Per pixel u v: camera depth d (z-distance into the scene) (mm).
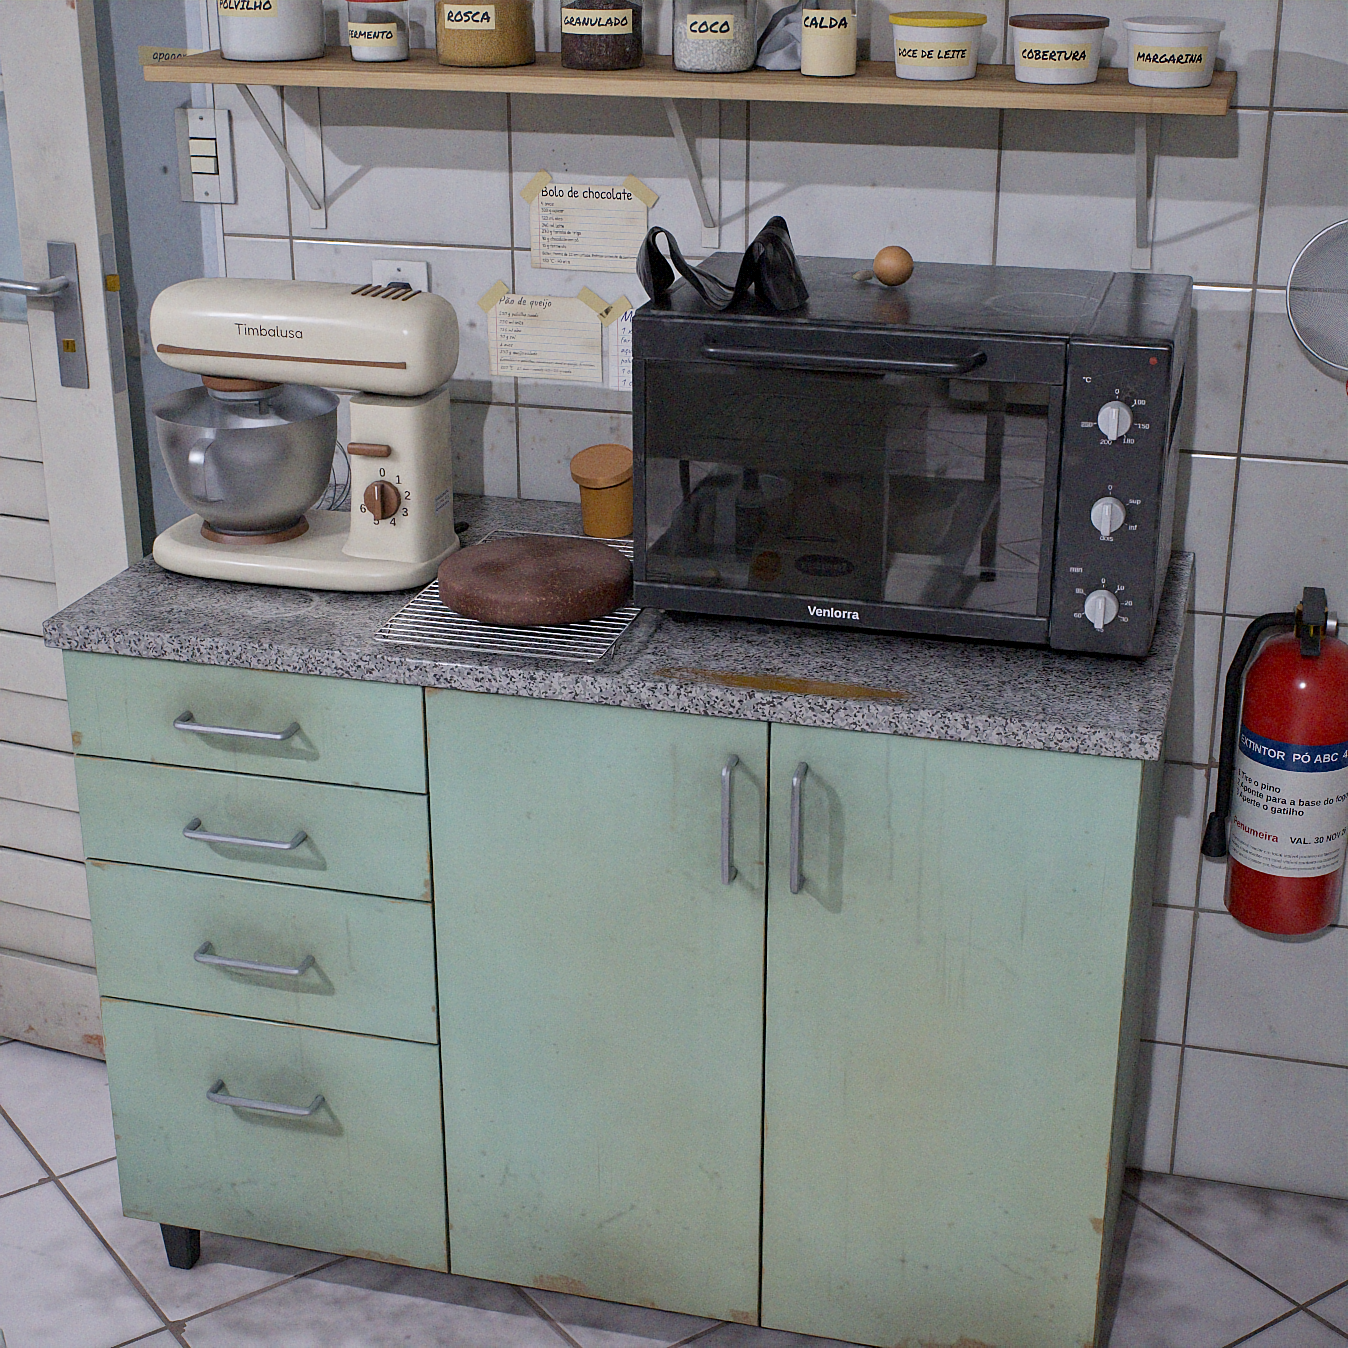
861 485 2307
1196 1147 2982
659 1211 2529
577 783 2363
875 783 2270
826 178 2658
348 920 2502
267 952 2548
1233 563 2691
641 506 2377
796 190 2673
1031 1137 2367
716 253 2602
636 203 2728
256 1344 2679
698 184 2626
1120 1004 2284
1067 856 2242
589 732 2337
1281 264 2554
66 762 3087
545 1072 2504
